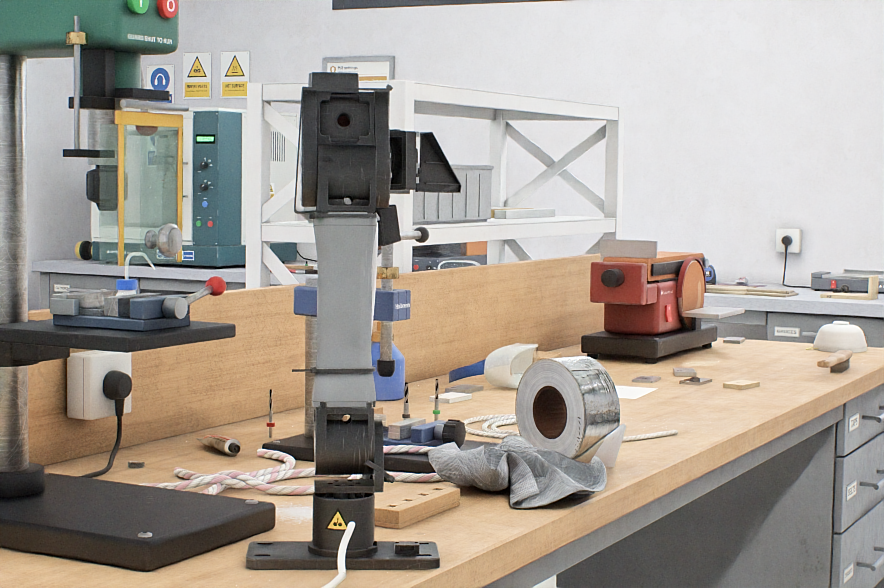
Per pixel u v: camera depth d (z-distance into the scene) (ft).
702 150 19.153
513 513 5.850
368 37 21.219
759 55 18.757
